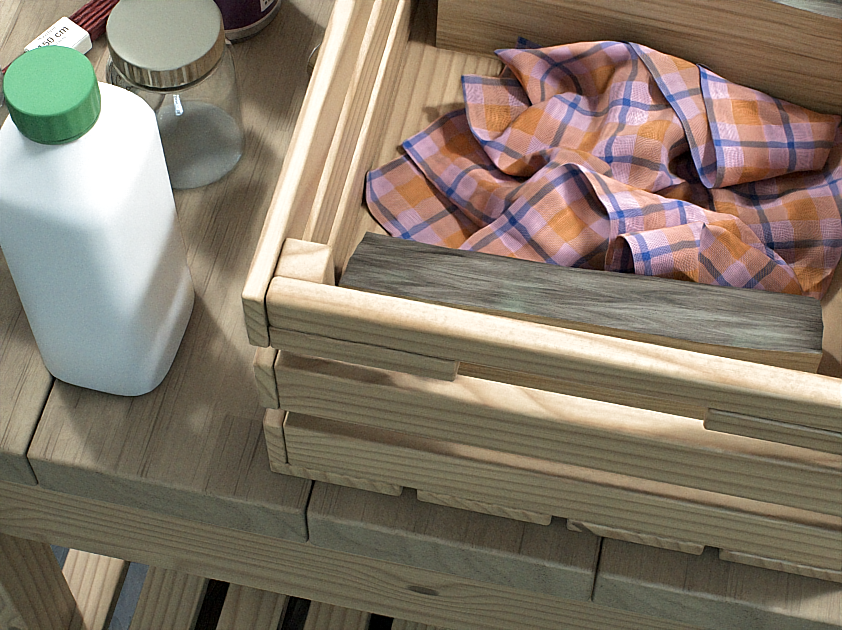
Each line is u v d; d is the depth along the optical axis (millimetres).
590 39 972
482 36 992
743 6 921
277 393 802
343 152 860
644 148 917
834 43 922
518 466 816
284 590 1042
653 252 871
